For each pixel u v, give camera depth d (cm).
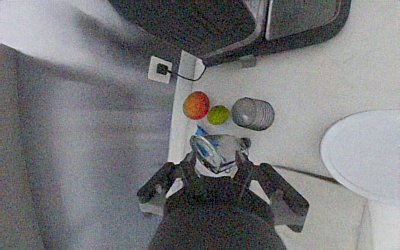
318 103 16.6
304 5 15.6
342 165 8.7
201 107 34.1
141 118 37.1
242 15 16.2
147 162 41.4
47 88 20.4
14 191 17.1
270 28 20.3
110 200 33.8
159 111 41.3
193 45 27.0
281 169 20.0
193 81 47.8
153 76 36.0
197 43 25.8
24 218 18.7
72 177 26.0
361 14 12.4
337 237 12.9
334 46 14.8
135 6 16.0
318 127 16.6
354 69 13.2
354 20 13.0
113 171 33.3
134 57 31.4
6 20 15.0
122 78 30.7
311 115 17.4
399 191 6.2
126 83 31.7
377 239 10.7
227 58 29.8
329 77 15.4
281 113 21.5
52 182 23.2
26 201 19.5
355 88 13.2
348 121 8.5
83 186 28.0
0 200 14.7
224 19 16.8
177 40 25.3
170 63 39.0
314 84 17.1
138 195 7.6
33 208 21.1
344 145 8.7
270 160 22.8
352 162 8.2
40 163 21.4
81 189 27.7
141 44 31.8
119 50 28.3
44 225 22.9
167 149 46.7
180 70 42.6
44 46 18.7
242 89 29.3
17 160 17.9
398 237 9.7
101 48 25.4
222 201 7.1
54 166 23.2
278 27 19.1
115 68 28.7
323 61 16.0
